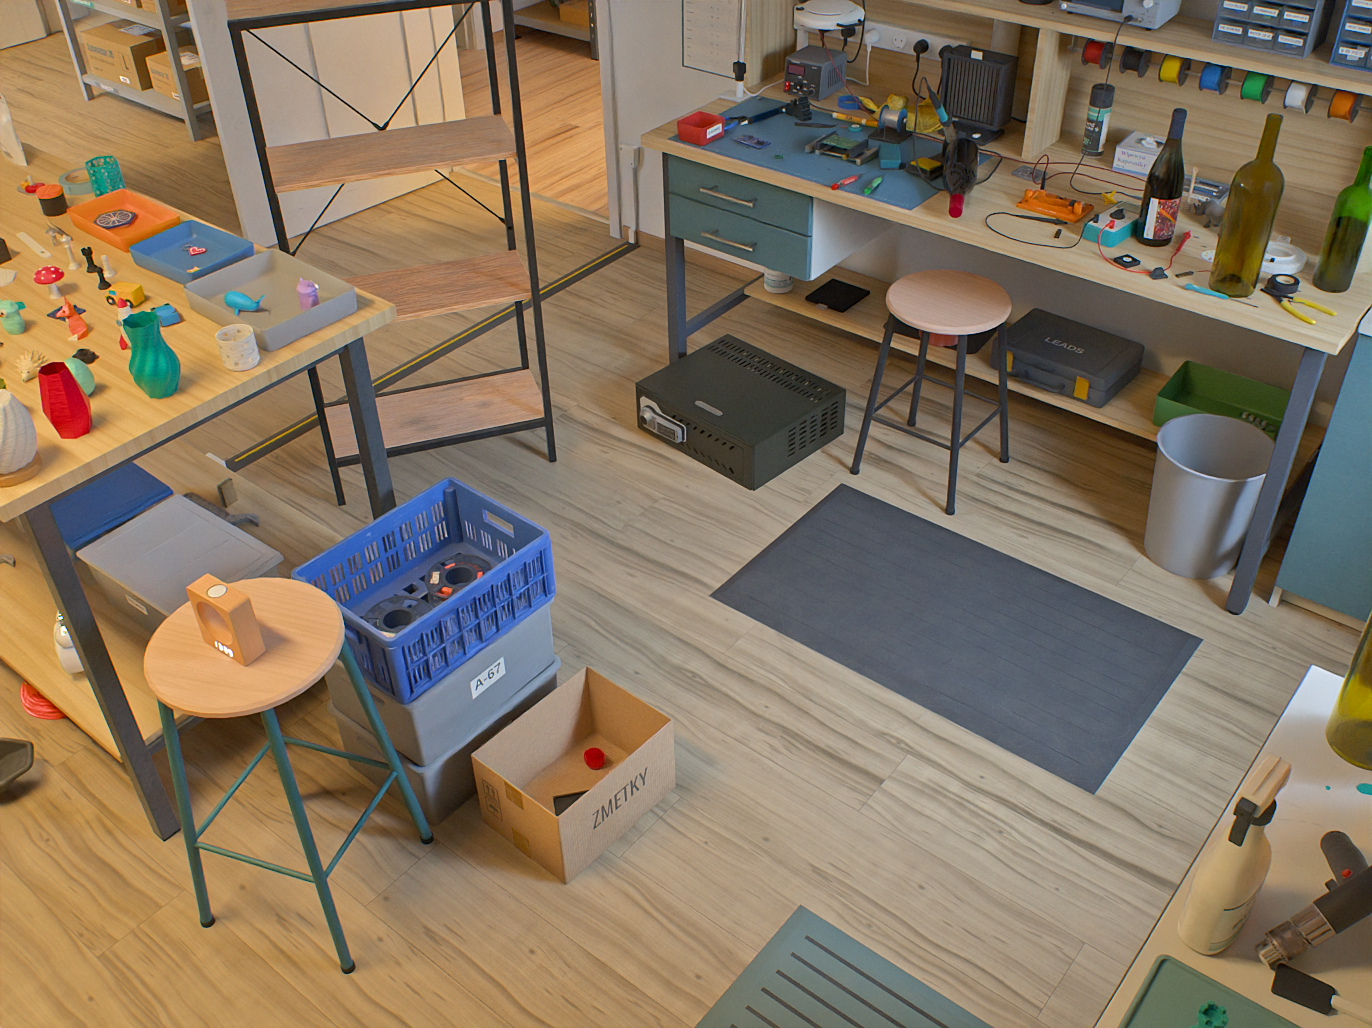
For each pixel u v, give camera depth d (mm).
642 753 2496
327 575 2476
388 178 4943
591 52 6229
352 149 3091
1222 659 2916
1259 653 2928
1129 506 3369
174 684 2025
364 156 3054
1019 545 3253
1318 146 2995
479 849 2545
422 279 3358
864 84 3671
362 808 2632
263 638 2105
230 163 4443
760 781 2666
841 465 3543
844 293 3903
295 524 3028
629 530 3336
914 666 2914
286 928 2409
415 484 3516
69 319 2366
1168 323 3483
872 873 2479
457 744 2525
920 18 3486
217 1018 2264
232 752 2760
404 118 4898
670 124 3472
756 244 3373
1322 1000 1285
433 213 4895
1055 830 2549
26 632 2750
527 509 3416
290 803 2113
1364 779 1516
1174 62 2918
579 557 3254
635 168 4479
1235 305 2624
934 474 3500
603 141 5424
